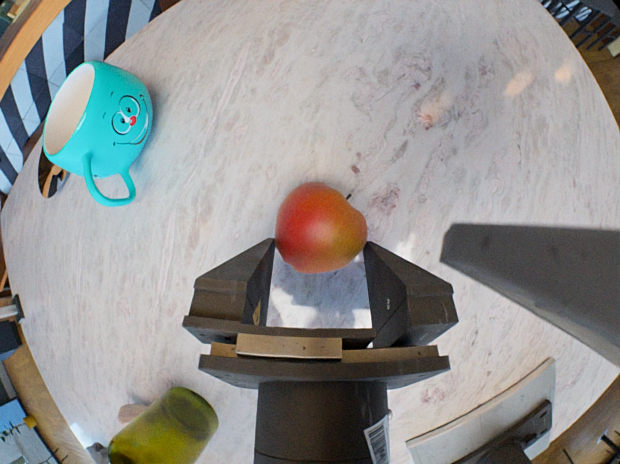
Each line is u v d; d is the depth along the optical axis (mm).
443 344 213
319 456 67
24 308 310
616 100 789
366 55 217
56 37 311
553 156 191
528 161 197
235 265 128
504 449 168
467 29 199
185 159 242
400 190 217
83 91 180
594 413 842
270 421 82
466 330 210
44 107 488
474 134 205
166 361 251
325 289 226
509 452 159
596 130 174
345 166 222
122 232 255
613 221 174
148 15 476
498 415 192
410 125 214
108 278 260
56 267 279
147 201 249
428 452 203
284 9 226
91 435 293
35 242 291
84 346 274
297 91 226
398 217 217
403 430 218
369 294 173
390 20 212
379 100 217
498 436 189
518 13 183
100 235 261
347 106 221
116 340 262
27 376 1696
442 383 213
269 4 228
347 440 72
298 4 224
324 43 222
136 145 209
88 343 272
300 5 224
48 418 1683
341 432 74
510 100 197
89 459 1566
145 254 250
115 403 270
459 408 210
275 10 228
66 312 278
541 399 183
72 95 171
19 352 1689
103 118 157
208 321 94
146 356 255
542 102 190
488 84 200
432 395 214
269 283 174
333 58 221
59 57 380
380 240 220
